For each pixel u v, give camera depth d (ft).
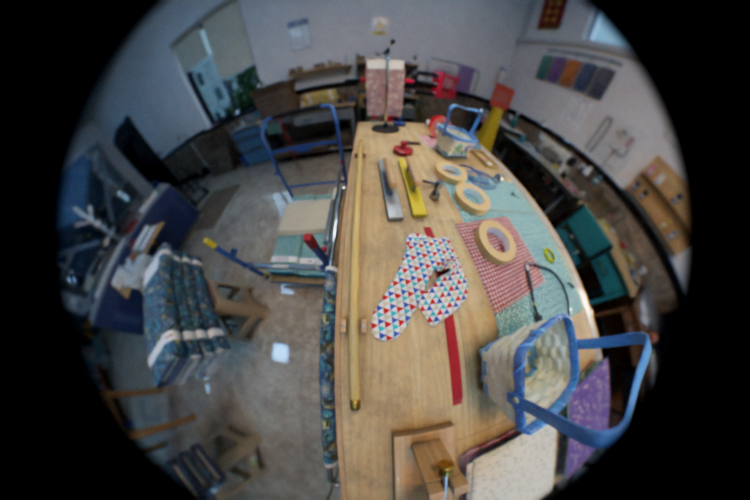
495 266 0.948
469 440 0.305
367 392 0.557
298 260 2.967
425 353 0.674
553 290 0.762
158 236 2.587
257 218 4.728
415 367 0.631
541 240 1.067
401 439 0.352
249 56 3.018
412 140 2.210
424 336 0.731
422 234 1.123
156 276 0.890
